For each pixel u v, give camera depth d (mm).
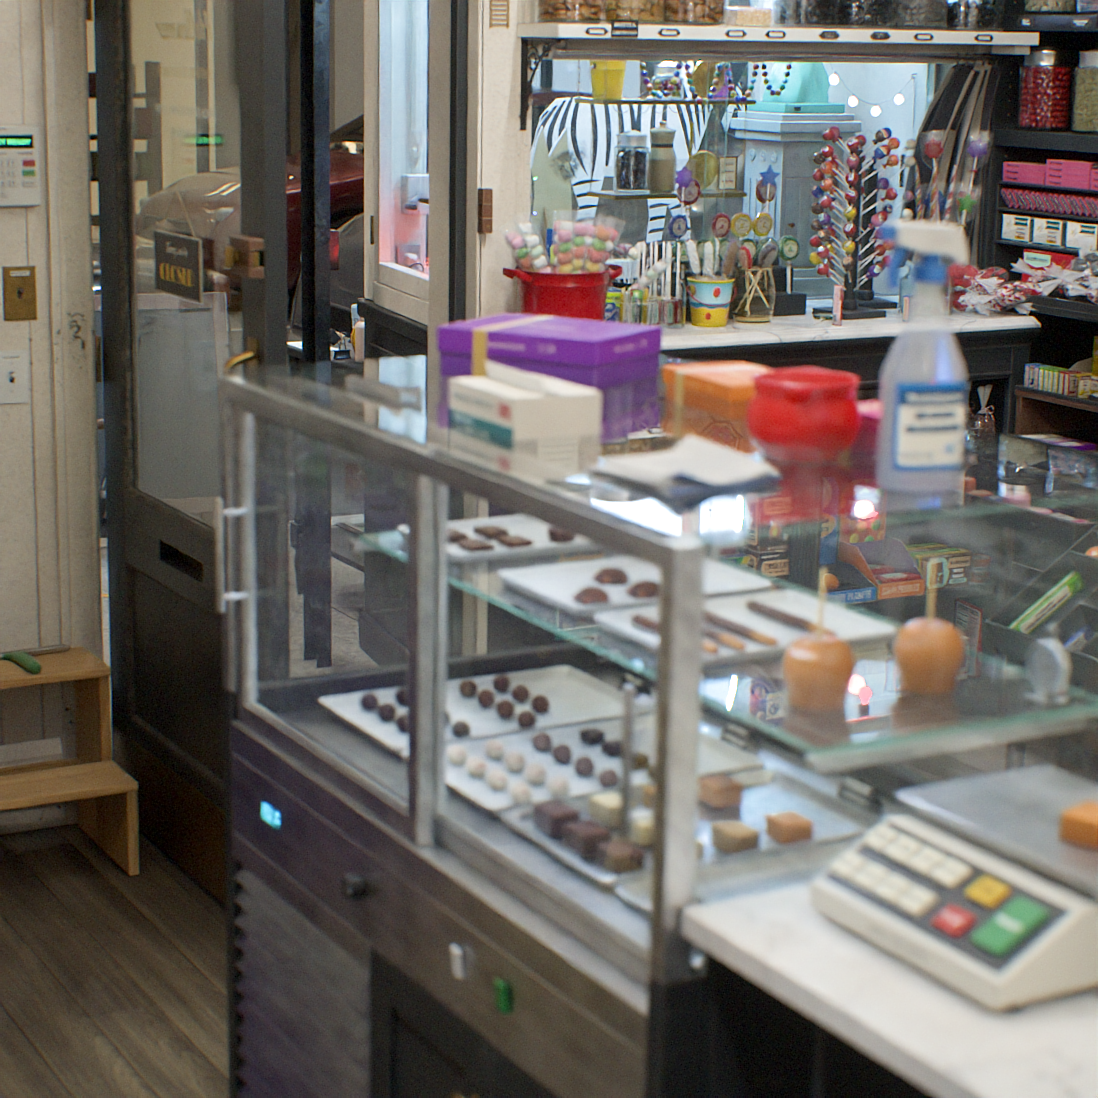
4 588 5093
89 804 5143
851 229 5800
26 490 5073
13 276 4958
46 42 4879
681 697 2265
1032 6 5958
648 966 2418
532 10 5429
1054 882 2143
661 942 2318
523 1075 2615
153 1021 4226
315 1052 3184
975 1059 1979
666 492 2418
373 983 2964
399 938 2880
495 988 2638
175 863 5023
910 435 2435
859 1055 2205
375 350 6446
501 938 2631
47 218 4971
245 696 3299
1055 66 5977
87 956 4515
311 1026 3187
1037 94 5988
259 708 3263
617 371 3129
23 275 4969
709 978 2338
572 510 2396
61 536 5111
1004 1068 1963
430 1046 2848
